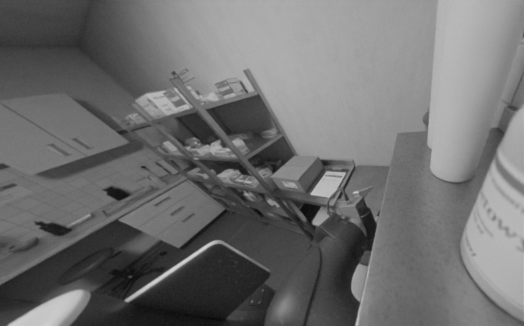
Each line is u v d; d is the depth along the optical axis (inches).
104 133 62.94
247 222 84.64
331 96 36.20
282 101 42.73
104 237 69.01
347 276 8.43
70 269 57.11
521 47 9.63
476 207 4.01
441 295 4.56
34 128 51.33
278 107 44.77
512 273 3.15
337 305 6.84
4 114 47.55
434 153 8.07
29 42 54.12
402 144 12.62
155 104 38.31
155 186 75.17
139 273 67.97
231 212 93.42
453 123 6.28
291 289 7.02
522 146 2.33
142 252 78.77
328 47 29.65
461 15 4.49
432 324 4.13
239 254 9.72
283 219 71.93
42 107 52.39
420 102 29.99
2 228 52.16
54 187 59.63
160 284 7.29
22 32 49.04
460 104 5.71
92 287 66.56
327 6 25.68
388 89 30.59
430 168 9.16
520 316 3.67
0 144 47.13
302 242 66.03
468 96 5.42
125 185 74.33
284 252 64.08
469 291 4.49
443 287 4.70
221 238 79.23
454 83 5.49
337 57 30.22
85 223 59.22
